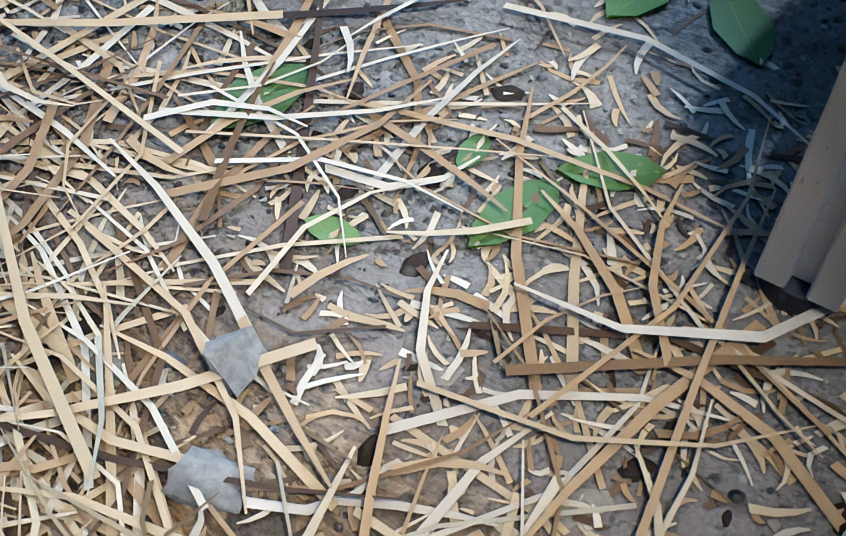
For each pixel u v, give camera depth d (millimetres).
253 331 729
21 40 893
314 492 678
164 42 893
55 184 811
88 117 845
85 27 905
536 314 747
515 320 746
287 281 769
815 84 841
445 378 723
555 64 860
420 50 868
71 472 699
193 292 765
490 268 765
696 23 878
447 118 835
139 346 739
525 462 692
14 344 753
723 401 702
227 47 883
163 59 883
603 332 733
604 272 756
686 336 720
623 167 798
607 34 876
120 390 725
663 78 850
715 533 663
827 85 840
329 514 680
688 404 697
